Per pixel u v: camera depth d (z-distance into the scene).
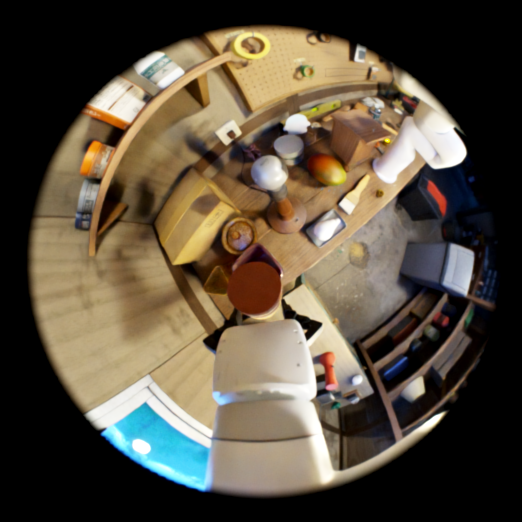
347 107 0.283
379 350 0.969
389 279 1.025
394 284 1.006
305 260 0.460
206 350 0.388
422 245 0.666
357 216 0.396
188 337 0.368
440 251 0.424
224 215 0.429
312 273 1.254
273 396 0.063
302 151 0.376
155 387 0.162
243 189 0.500
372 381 0.734
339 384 0.495
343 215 0.411
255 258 0.507
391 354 0.639
